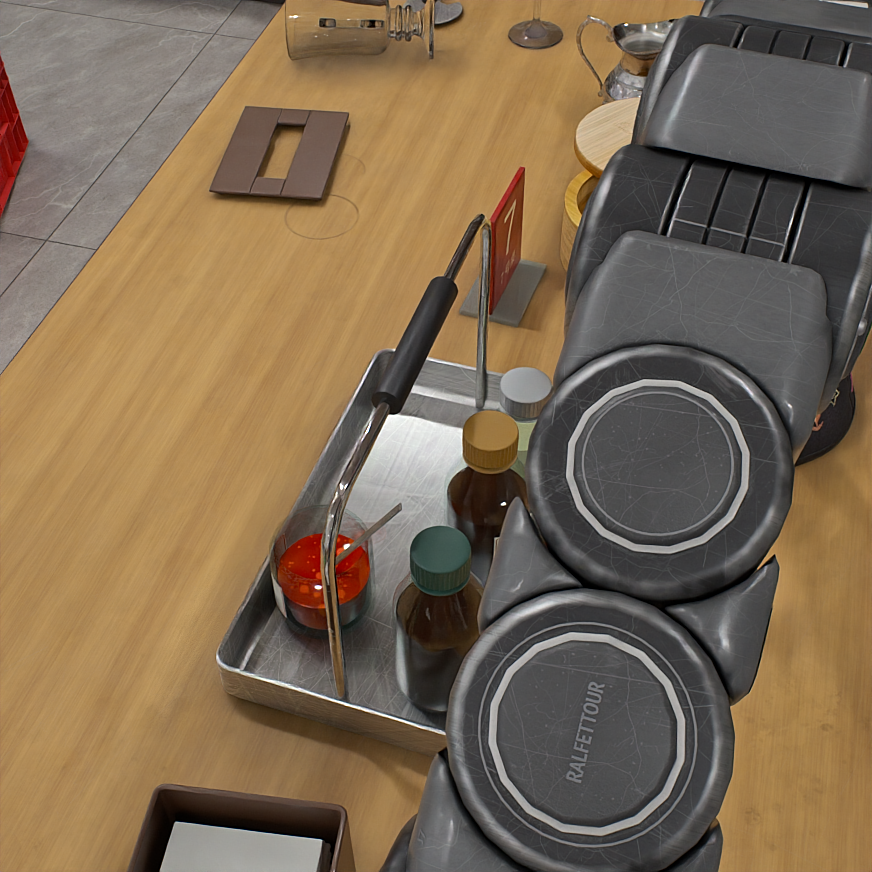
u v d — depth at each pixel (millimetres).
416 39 1270
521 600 249
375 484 836
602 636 238
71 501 836
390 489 833
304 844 601
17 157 2408
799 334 254
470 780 236
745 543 240
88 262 1020
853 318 258
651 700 232
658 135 282
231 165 1098
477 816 235
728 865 651
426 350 654
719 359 252
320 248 1028
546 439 252
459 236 1037
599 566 244
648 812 228
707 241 264
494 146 1130
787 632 752
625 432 246
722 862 652
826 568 786
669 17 1290
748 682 242
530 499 252
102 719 718
